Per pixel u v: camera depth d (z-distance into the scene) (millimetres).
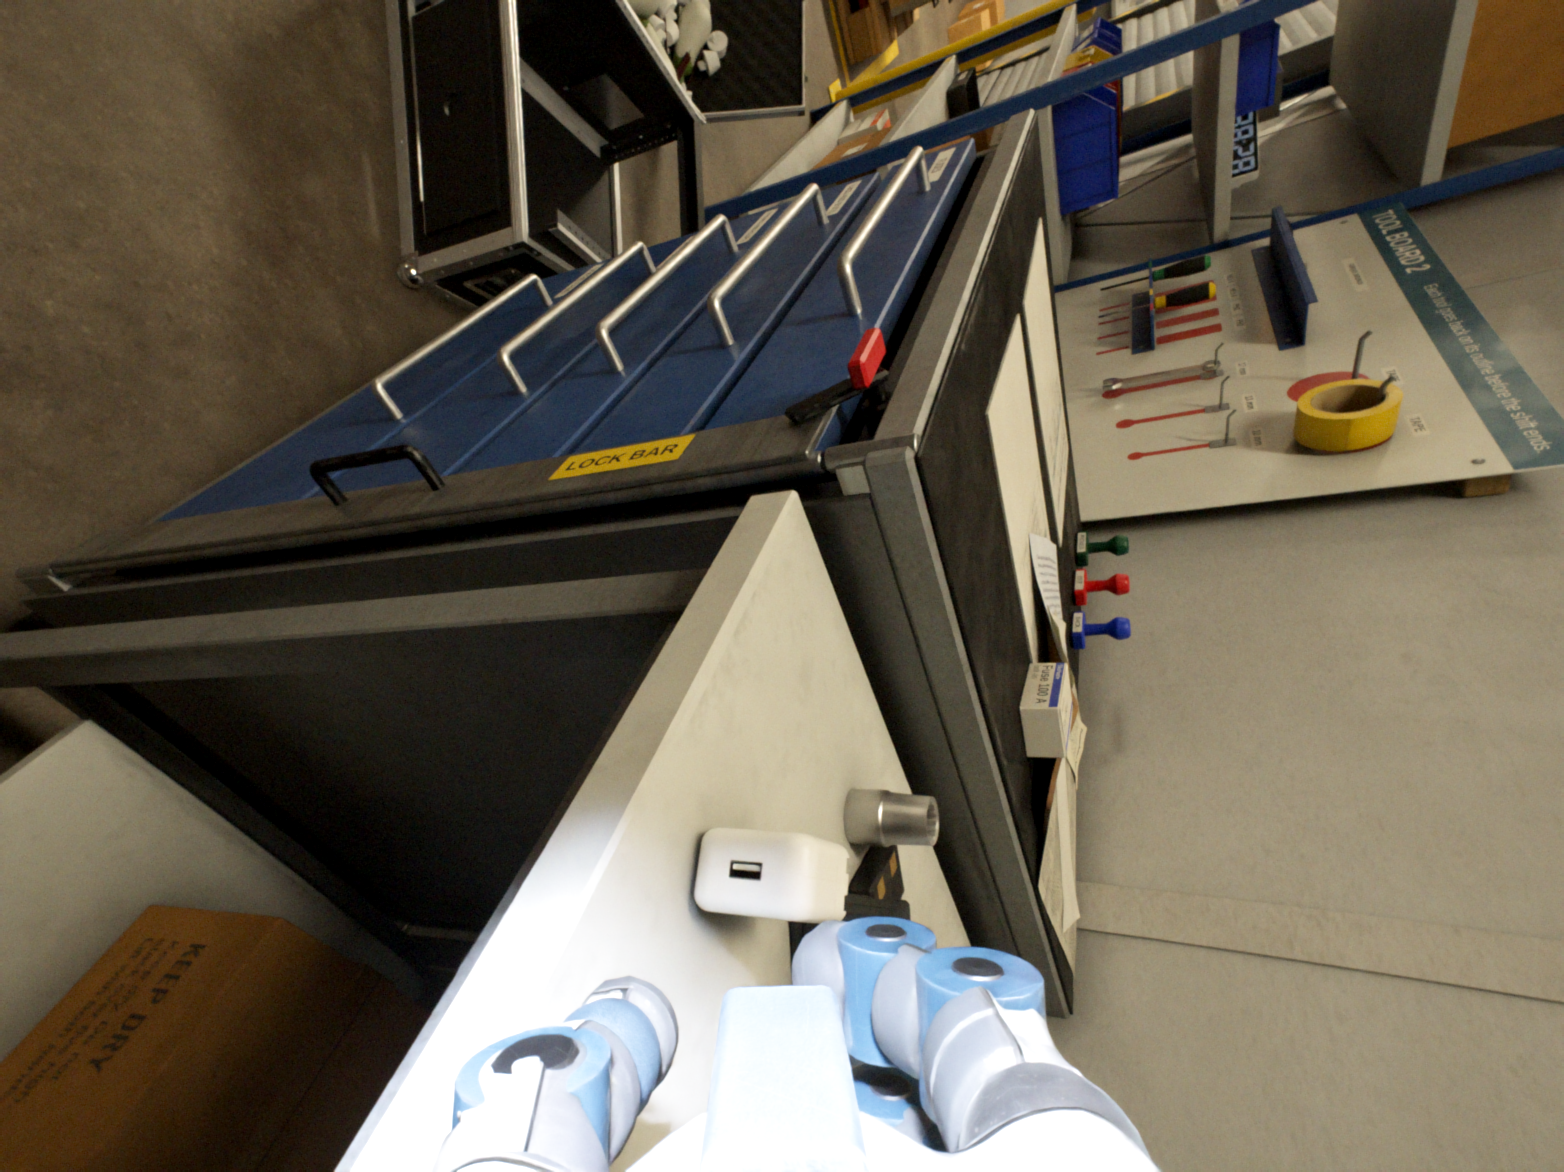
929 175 837
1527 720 841
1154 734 954
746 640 339
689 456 461
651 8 1775
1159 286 1798
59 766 687
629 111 1615
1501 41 1596
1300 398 1192
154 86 999
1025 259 772
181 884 757
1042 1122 100
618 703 613
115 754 719
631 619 417
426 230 1243
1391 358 1300
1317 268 1610
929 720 519
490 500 511
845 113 2820
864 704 469
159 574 699
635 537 485
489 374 818
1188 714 962
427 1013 780
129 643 608
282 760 861
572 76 1545
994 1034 125
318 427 868
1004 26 2854
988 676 510
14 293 868
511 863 882
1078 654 1047
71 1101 602
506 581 551
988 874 621
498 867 900
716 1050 85
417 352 819
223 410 1023
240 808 820
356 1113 716
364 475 674
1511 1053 651
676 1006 277
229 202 1055
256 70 1106
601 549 501
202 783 792
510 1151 103
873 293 606
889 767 503
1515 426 1095
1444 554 1032
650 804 269
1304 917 755
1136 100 3140
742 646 335
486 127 1194
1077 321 1807
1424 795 811
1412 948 715
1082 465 1356
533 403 704
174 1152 601
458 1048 214
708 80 1982
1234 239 1831
